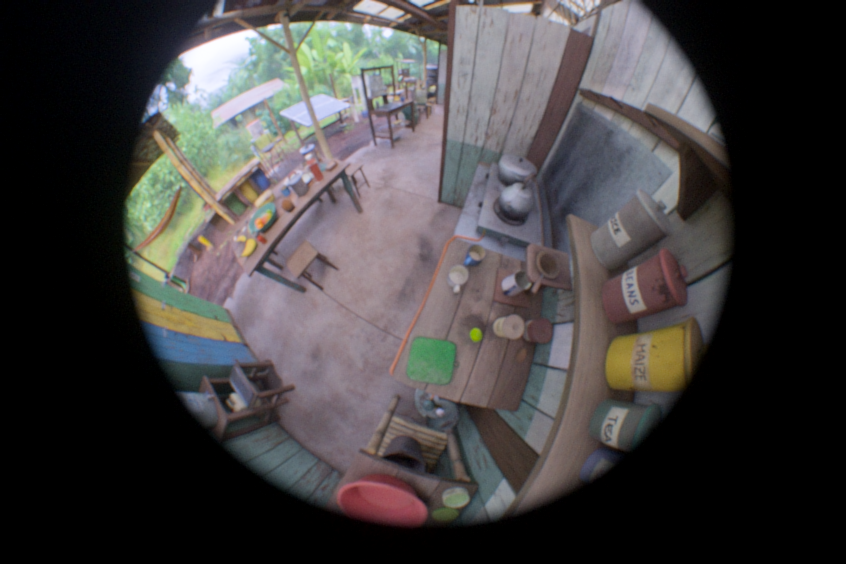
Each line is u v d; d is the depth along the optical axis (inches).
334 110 123.67
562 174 30.23
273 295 48.11
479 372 17.95
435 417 20.09
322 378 32.90
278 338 37.93
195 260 45.49
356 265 60.46
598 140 17.33
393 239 68.44
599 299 7.96
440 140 127.59
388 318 48.93
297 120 102.39
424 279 58.13
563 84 24.19
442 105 212.90
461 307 24.67
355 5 40.55
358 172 98.65
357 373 36.25
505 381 16.55
